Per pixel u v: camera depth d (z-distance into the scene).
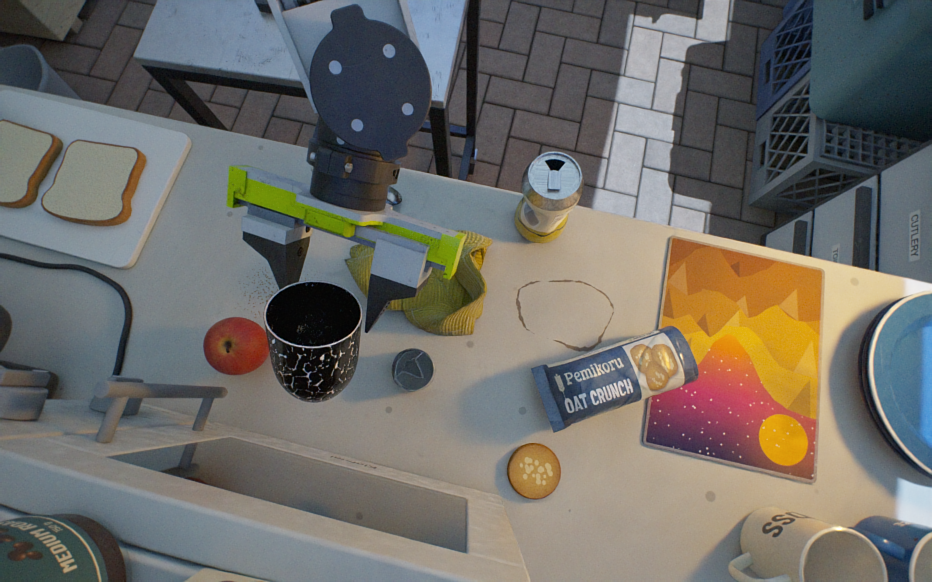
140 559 0.222
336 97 0.214
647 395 0.446
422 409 0.492
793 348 0.511
